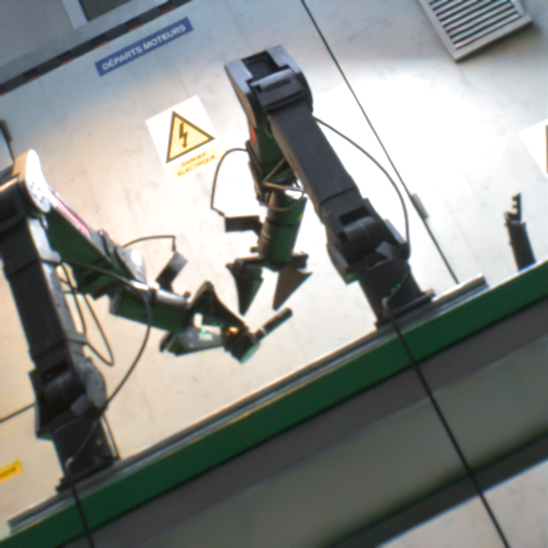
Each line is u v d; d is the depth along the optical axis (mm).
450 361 1257
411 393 1251
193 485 1259
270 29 2838
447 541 2236
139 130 2785
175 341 1793
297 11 2845
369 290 1323
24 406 2532
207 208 2656
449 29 2725
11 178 1586
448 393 1463
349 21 2802
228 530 1586
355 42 2773
